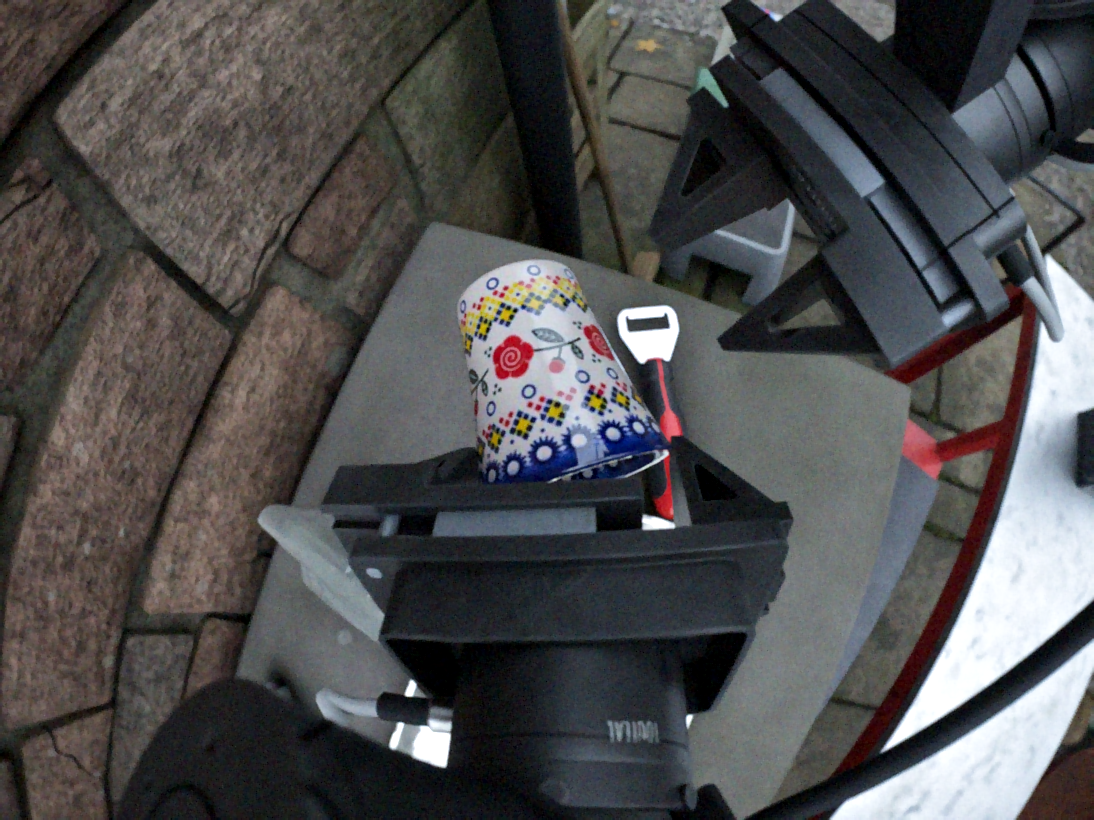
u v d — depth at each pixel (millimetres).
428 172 446
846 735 969
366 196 382
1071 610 296
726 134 123
